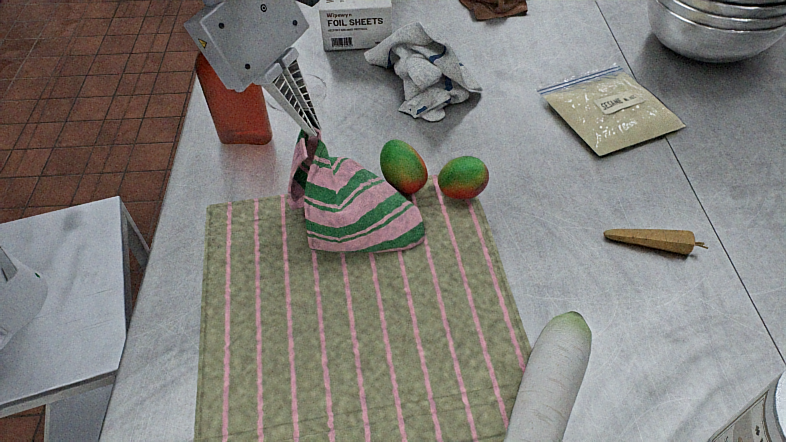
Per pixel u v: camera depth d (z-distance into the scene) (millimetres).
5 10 3030
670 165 959
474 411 699
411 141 1009
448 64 1003
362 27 1149
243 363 745
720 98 1064
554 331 700
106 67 2704
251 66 648
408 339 761
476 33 1215
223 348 759
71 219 1093
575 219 890
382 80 1121
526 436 625
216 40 612
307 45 1200
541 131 1019
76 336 935
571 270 831
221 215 905
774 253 843
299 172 840
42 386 883
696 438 679
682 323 774
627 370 733
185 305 807
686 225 879
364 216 795
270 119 1054
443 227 881
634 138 978
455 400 708
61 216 1098
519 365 735
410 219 844
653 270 828
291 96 704
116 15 2985
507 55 1163
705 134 1005
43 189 2216
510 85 1102
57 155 2333
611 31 1208
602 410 701
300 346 758
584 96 1027
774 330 765
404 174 873
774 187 924
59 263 1028
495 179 948
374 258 845
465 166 843
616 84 1047
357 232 802
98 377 898
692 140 996
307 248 860
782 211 892
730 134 1003
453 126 1032
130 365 751
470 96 1084
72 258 1035
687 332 765
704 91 1078
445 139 1011
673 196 916
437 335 765
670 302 794
